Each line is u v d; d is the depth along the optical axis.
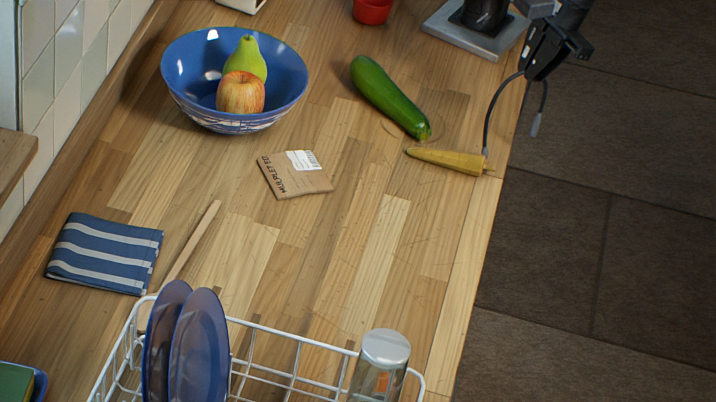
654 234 3.489
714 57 4.089
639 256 3.424
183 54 2.156
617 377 3.122
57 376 1.745
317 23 2.364
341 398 1.763
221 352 1.680
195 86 2.170
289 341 1.826
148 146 2.087
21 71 1.714
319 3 2.409
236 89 2.052
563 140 3.732
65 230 1.927
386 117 2.193
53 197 1.944
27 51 1.709
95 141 2.083
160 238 1.936
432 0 2.449
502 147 2.166
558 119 3.798
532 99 3.853
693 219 3.546
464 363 3.109
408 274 1.939
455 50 2.345
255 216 1.996
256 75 2.114
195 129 2.126
